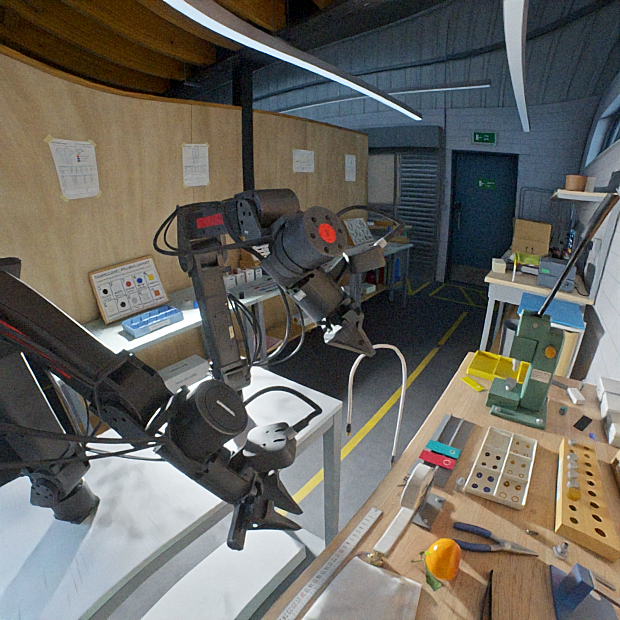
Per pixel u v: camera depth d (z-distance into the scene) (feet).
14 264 0.967
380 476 5.457
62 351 0.878
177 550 1.407
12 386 1.051
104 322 5.308
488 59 11.387
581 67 9.979
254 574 2.821
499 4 10.675
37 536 1.305
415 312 12.748
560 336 2.092
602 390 2.419
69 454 1.274
